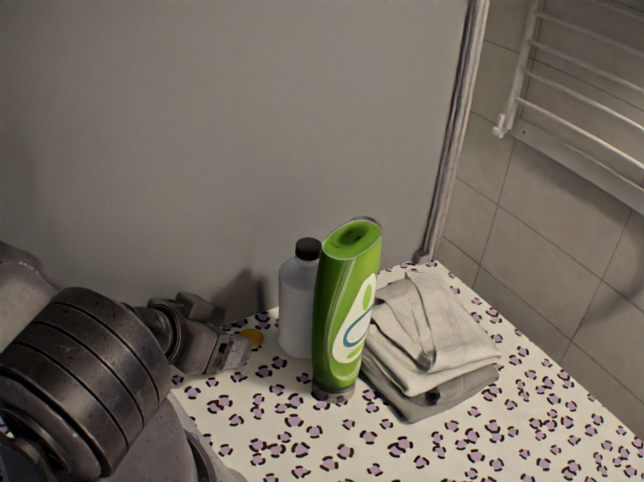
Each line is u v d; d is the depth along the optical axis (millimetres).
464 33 663
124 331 229
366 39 585
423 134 731
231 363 590
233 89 529
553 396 652
